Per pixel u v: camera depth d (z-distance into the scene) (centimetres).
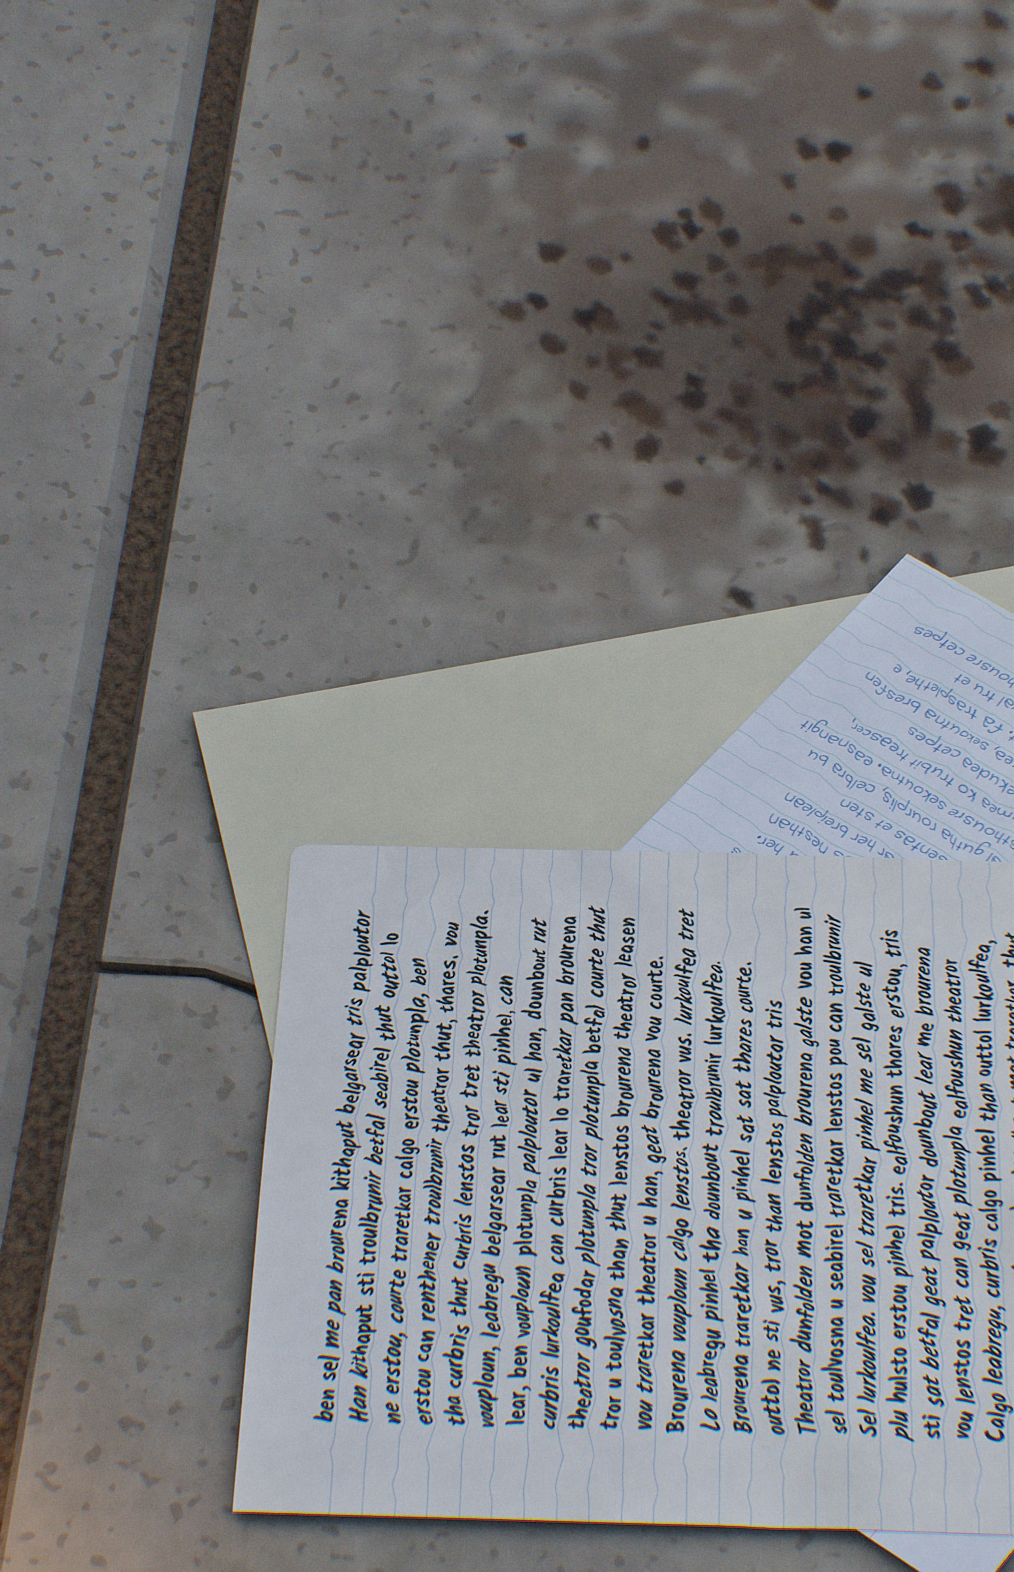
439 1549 111.6
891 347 136.9
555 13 146.6
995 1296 115.7
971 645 129.3
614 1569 111.3
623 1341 114.9
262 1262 116.3
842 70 144.7
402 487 133.7
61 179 141.9
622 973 122.0
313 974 122.3
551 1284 115.9
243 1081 120.4
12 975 122.6
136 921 123.7
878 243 139.8
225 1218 117.7
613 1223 117.0
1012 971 122.0
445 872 124.2
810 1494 112.1
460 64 145.1
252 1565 111.4
